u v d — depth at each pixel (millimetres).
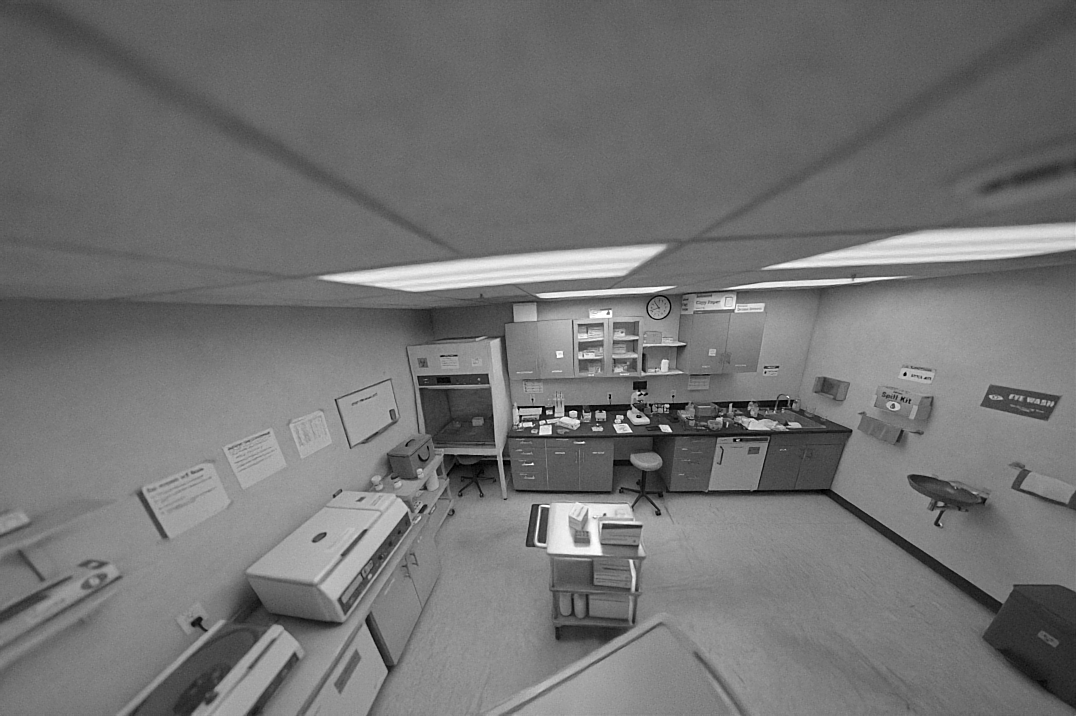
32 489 653
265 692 821
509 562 2042
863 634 1391
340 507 1454
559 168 261
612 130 207
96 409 766
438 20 120
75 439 726
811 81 162
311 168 237
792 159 254
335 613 1056
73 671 691
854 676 1228
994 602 1418
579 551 1304
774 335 2676
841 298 2311
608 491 2806
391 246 488
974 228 518
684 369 2657
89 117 150
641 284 1502
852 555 1860
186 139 177
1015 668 1181
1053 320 1222
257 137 191
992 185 270
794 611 1544
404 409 2450
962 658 1242
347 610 1096
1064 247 759
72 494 715
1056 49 137
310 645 1011
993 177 261
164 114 155
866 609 1510
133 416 842
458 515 2585
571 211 378
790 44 137
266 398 1273
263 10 108
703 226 469
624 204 360
